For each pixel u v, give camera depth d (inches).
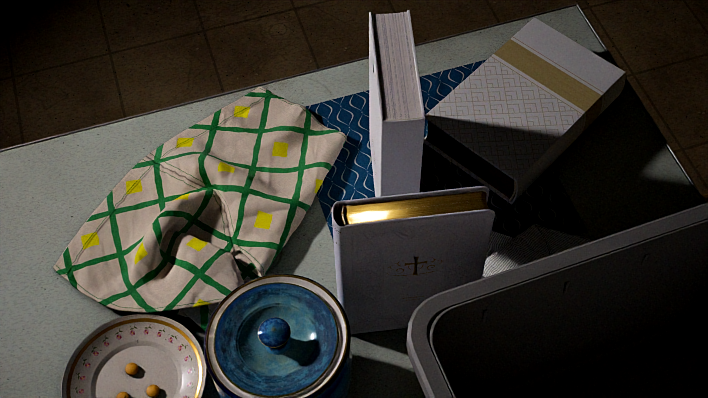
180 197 39.49
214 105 43.67
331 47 85.41
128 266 38.57
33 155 42.18
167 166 41.25
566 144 40.79
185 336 36.36
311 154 41.44
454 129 40.21
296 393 30.43
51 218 40.26
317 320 31.99
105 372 36.01
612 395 35.26
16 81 83.66
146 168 41.52
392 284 33.74
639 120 42.80
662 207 40.11
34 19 87.97
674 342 36.44
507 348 32.64
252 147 41.99
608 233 39.42
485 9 87.83
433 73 44.54
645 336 36.40
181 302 36.76
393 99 33.10
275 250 38.47
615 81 41.60
